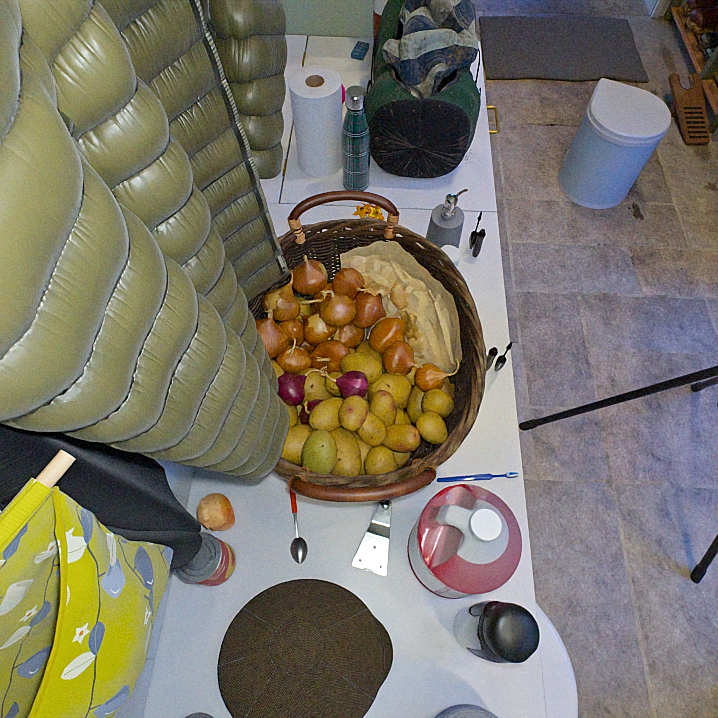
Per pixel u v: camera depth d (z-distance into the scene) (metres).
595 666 1.238
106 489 0.459
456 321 0.935
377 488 0.691
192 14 0.479
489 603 0.667
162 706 0.797
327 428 0.839
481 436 1.007
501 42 2.433
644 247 1.855
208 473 0.971
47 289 0.270
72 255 0.280
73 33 0.279
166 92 0.494
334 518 0.932
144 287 0.340
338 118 1.219
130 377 0.348
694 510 1.413
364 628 0.822
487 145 1.402
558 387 1.589
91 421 0.330
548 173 2.032
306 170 1.338
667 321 1.705
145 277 0.340
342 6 1.564
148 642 0.467
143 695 0.789
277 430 0.641
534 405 1.561
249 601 0.850
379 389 0.915
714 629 1.276
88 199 0.285
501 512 0.697
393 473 0.745
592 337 1.675
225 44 0.694
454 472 0.973
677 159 2.071
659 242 1.866
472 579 0.679
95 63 0.290
